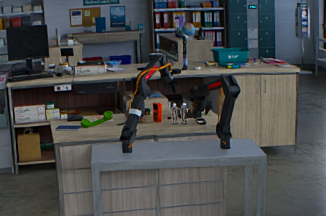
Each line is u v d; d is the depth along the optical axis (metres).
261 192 3.454
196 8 10.987
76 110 6.354
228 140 3.504
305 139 6.873
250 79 6.004
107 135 3.749
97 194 3.476
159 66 3.570
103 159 3.448
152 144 3.685
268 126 6.211
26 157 6.125
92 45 11.452
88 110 6.385
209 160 3.390
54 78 5.857
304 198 5.115
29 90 6.474
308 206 4.939
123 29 11.391
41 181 5.924
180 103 6.691
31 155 6.124
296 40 11.762
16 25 10.821
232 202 5.123
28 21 10.812
